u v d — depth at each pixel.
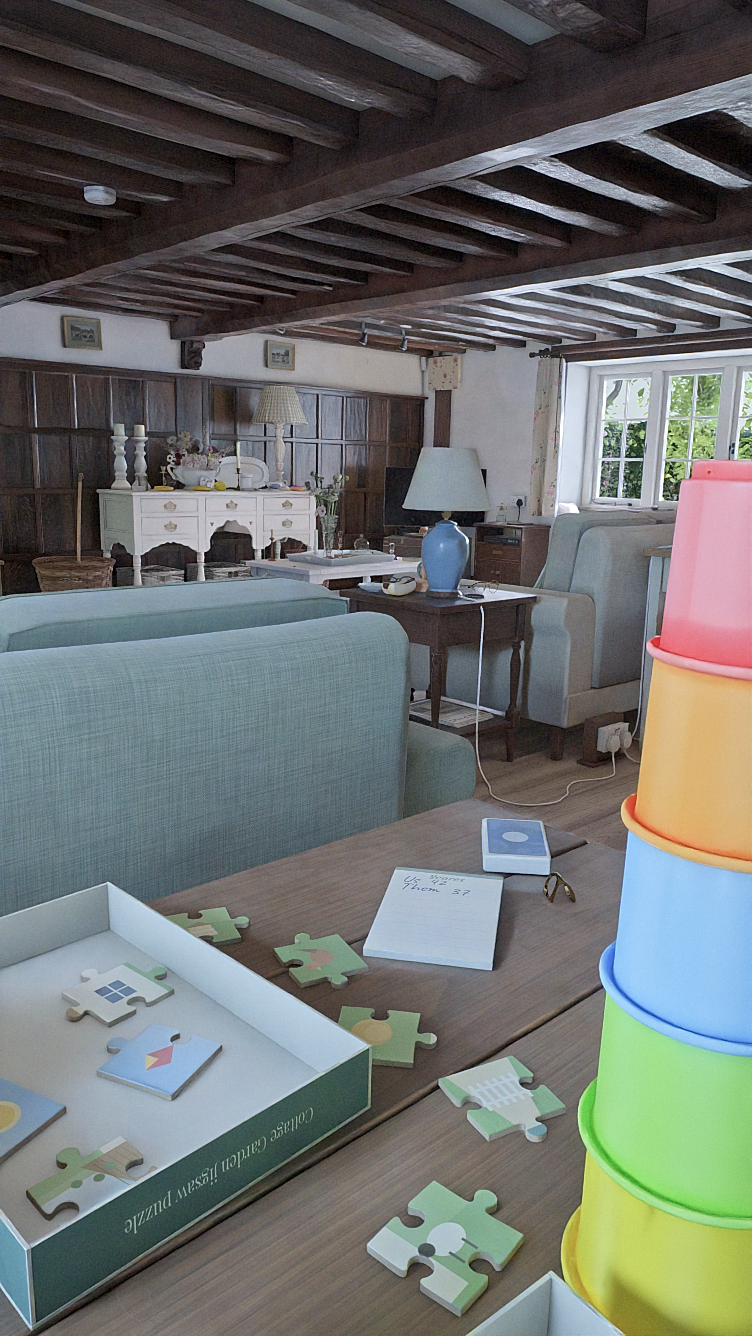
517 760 3.518
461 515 8.116
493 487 8.125
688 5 2.093
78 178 3.356
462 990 0.622
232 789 1.227
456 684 3.841
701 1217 0.341
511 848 0.814
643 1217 0.358
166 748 1.143
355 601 3.373
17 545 6.253
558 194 3.574
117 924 0.678
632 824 0.352
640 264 4.022
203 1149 0.422
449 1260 0.405
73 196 3.681
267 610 1.384
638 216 3.923
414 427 8.513
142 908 0.649
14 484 6.169
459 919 0.707
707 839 0.329
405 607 3.149
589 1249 0.388
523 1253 0.414
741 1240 0.346
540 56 2.390
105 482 6.597
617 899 0.760
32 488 6.248
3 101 2.819
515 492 7.954
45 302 6.022
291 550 7.683
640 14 2.149
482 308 5.867
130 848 1.139
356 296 5.281
